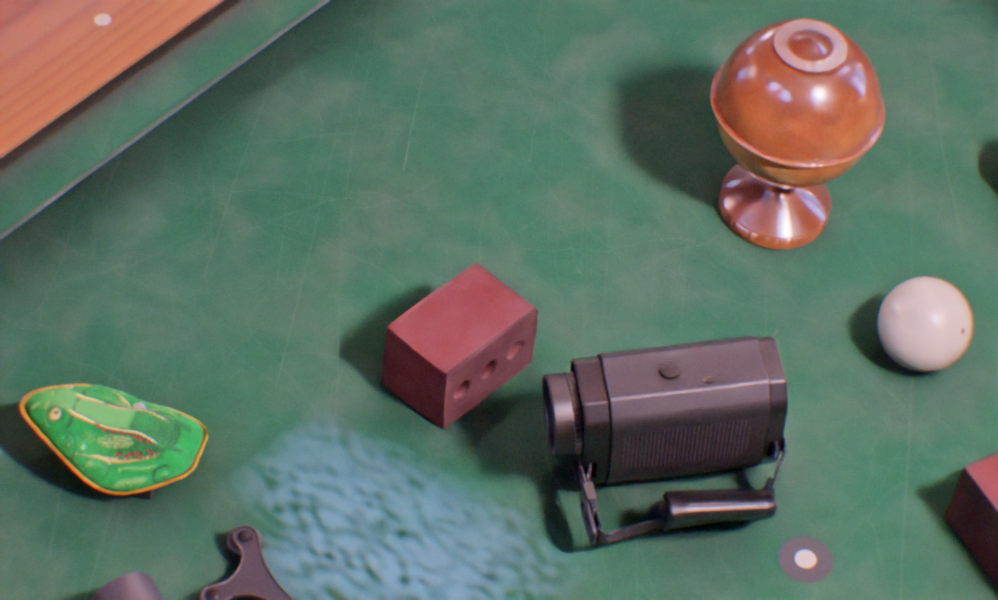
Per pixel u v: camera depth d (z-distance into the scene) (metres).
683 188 1.550
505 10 1.648
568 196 1.539
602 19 1.648
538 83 1.604
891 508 1.395
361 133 1.563
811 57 1.427
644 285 1.494
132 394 1.412
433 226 1.514
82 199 1.509
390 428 1.409
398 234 1.508
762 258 1.515
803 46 1.429
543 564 1.354
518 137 1.570
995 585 1.361
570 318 1.473
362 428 1.408
